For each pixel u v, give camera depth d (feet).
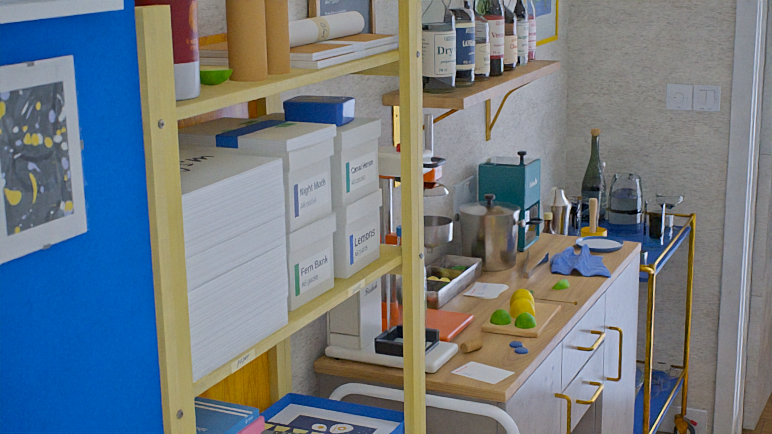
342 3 7.823
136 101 4.253
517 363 7.772
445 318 8.482
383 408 7.147
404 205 6.630
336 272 6.286
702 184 12.764
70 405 4.060
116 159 4.176
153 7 4.254
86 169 4.029
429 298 8.863
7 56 3.636
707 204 12.791
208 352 4.959
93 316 4.134
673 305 13.216
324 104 6.196
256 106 6.892
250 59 5.255
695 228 12.908
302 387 7.906
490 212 9.699
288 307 5.756
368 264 6.520
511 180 10.236
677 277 13.122
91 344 4.137
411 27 6.396
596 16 12.835
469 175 10.516
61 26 3.850
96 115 4.053
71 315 4.023
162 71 4.340
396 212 9.096
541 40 11.869
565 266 9.879
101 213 4.125
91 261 4.097
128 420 4.377
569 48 13.045
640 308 13.390
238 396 6.991
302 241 5.759
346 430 7.000
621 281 10.038
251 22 5.218
